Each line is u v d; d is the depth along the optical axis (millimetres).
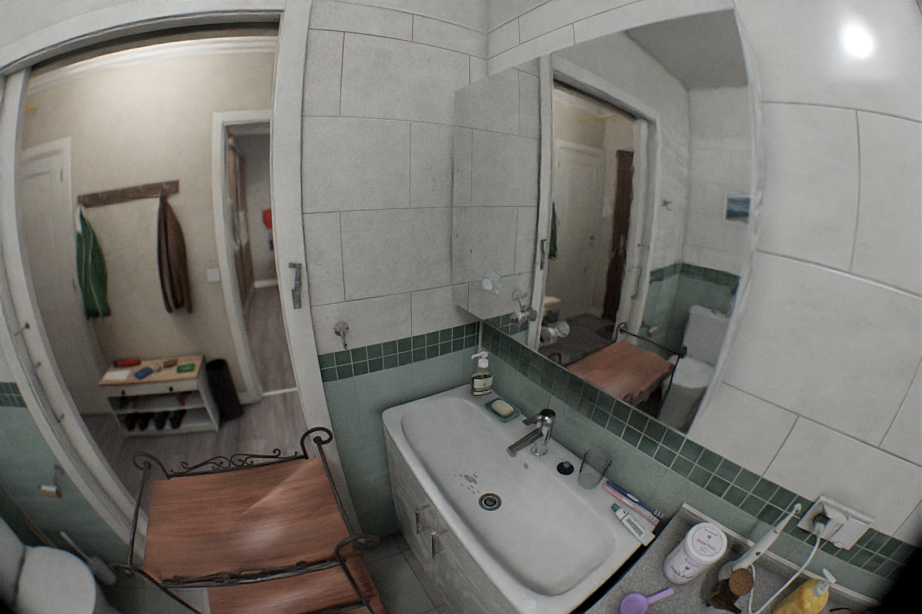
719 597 164
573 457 720
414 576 911
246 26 613
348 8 658
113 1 311
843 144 177
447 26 805
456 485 787
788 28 195
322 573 596
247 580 332
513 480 783
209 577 287
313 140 714
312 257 776
